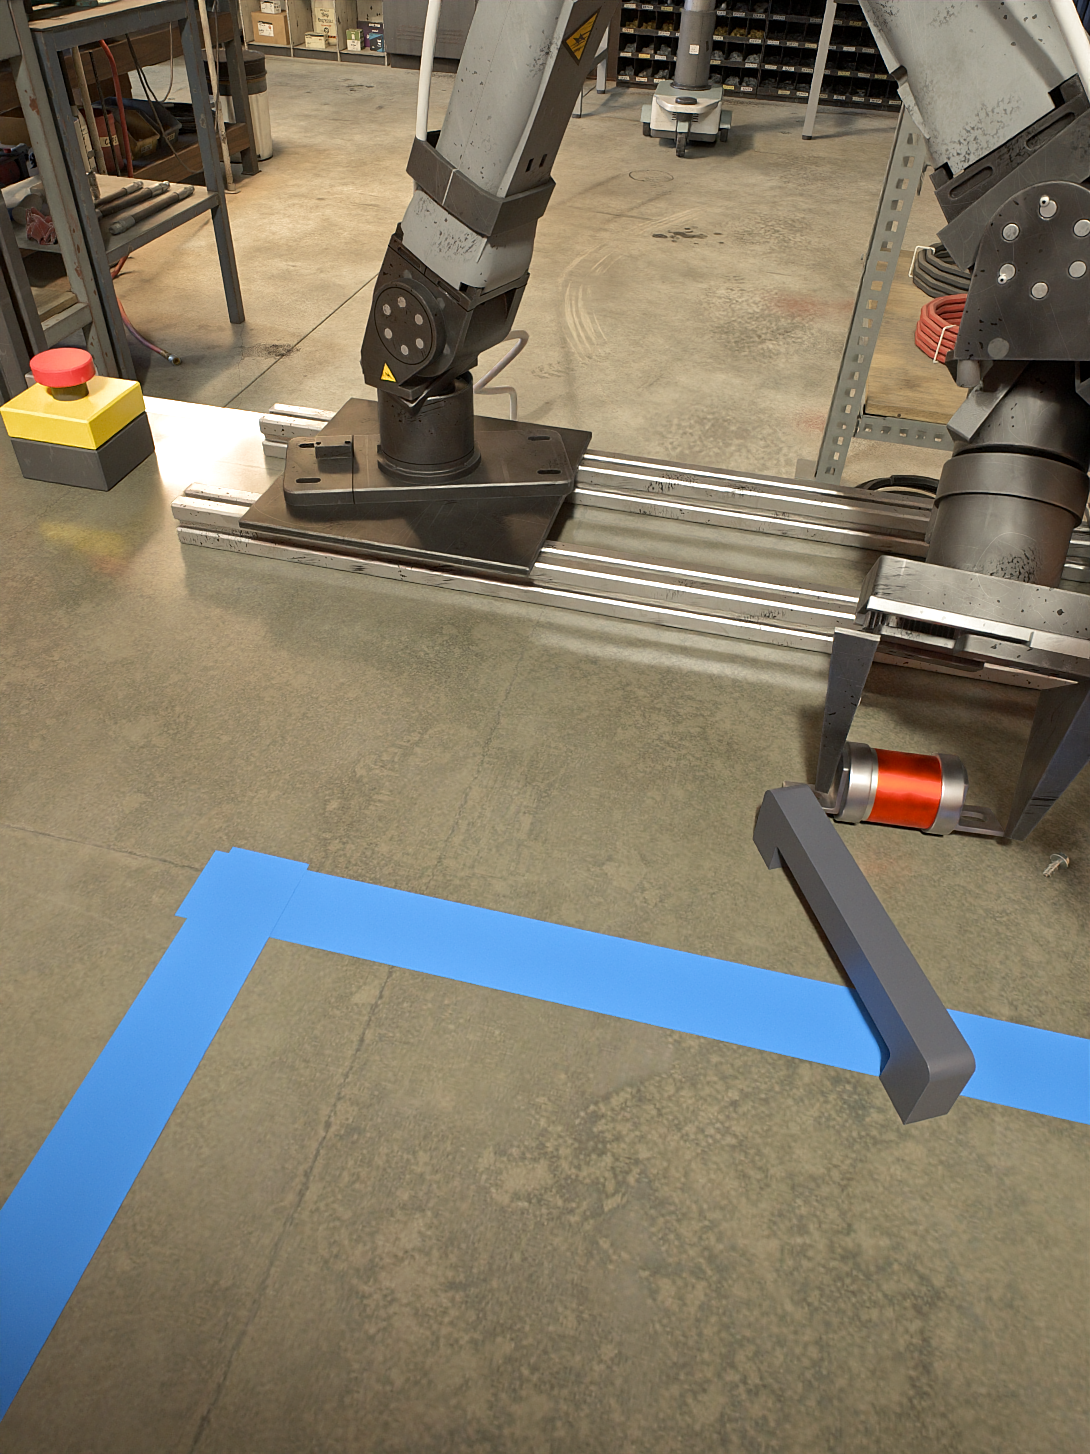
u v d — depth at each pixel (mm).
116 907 444
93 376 692
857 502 676
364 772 512
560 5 437
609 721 548
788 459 2463
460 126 491
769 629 597
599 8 453
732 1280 339
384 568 636
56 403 690
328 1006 411
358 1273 337
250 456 755
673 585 594
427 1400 311
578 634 605
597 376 2790
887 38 378
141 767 509
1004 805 511
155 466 739
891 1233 353
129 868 461
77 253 2241
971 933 451
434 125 4955
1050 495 413
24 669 563
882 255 1361
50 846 469
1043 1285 342
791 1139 377
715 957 436
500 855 474
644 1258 344
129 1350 318
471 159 497
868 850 485
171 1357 317
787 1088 392
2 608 604
